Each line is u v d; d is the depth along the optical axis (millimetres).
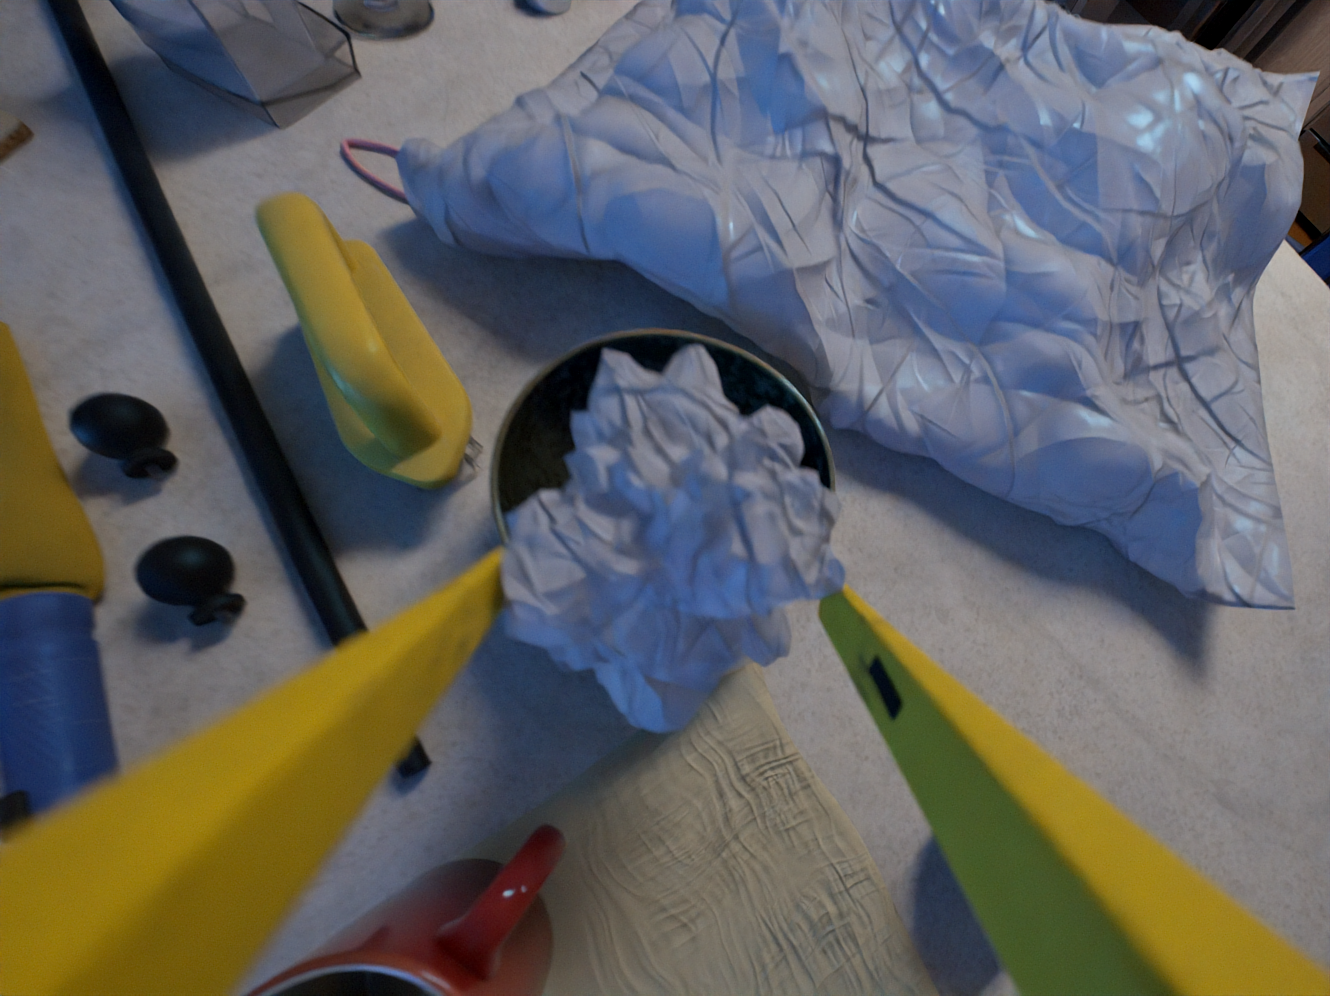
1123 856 55
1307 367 457
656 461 124
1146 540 314
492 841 228
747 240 256
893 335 312
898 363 309
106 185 286
